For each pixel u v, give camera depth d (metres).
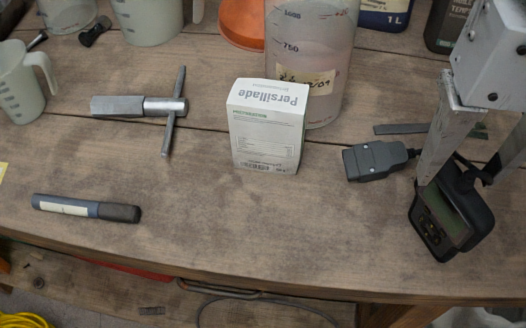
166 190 0.458
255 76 0.548
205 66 0.559
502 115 0.512
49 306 1.196
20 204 0.447
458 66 0.224
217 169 0.472
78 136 0.500
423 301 0.406
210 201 0.450
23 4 0.640
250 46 0.571
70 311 1.191
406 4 0.548
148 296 1.071
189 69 0.557
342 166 0.472
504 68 0.190
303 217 0.439
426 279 0.397
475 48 0.202
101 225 0.434
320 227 0.432
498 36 0.176
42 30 0.595
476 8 0.197
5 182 0.463
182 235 0.429
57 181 0.464
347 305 1.054
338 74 0.435
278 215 0.440
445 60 0.568
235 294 0.491
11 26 0.623
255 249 0.420
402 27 0.584
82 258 1.095
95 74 0.558
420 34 0.597
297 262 0.412
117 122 0.510
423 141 0.489
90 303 1.054
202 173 0.469
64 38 0.606
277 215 0.440
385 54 0.571
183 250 0.419
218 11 0.591
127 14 0.530
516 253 0.405
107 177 0.467
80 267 1.111
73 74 0.560
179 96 0.518
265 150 0.432
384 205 0.444
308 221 0.436
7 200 0.450
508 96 0.208
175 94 0.515
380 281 0.398
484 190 0.450
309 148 0.485
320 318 1.037
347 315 1.039
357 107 0.518
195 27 0.605
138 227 0.433
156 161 0.478
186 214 0.442
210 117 0.512
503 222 0.427
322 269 0.407
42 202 0.430
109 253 0.420
